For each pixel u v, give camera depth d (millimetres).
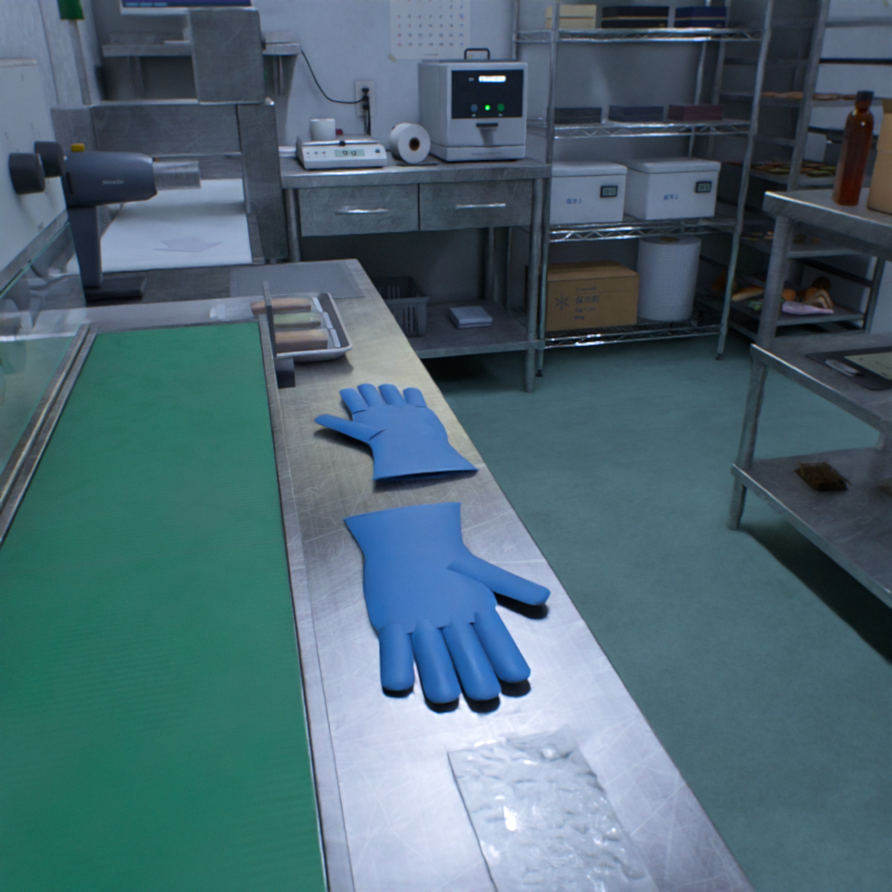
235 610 390
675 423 2788
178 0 2657
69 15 1653
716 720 1554
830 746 1494
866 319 3200
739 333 3664
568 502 2307
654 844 389
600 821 401
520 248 3432
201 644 368
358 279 1354
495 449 2616
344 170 2592
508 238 3367
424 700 476
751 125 2961
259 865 267
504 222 2747
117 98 2867
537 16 3067
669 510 2263
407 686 481
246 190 1856
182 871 265
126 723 324
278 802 290
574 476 2447
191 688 342
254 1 2838
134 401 624
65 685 344
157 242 1615
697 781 1425
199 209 1951
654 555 2063
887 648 1737
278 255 1932
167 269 1436
